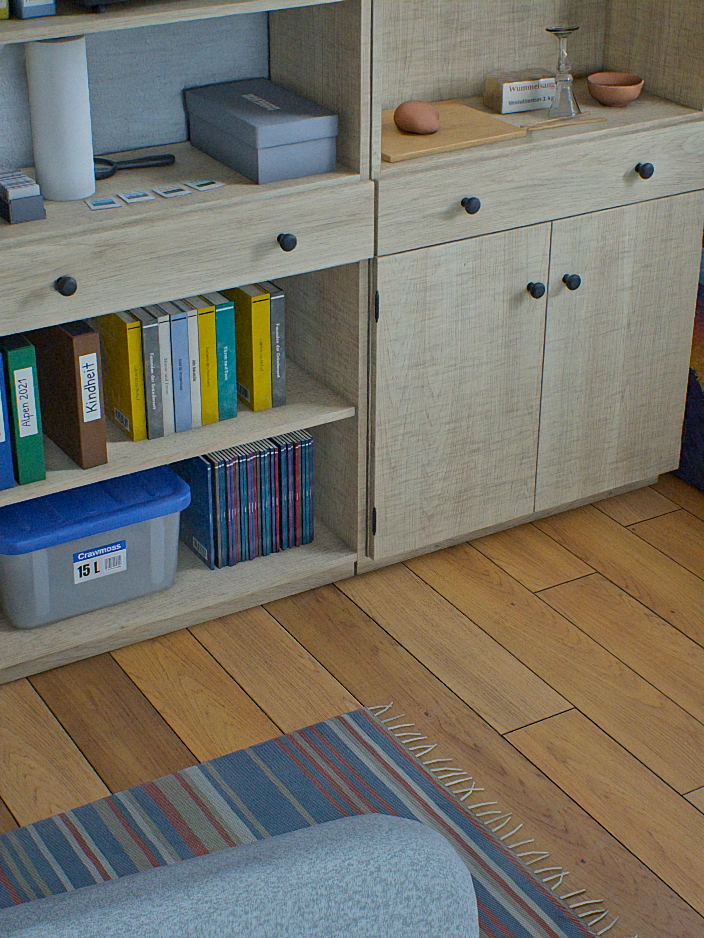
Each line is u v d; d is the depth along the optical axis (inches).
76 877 100.58
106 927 39.63
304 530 128.86
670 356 136.13
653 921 97.90
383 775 109.30
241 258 111.54
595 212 125.86
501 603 127.96
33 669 119.24
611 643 123.32
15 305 104.49
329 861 41.56
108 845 103.12
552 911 98.27
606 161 124.36
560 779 109.41
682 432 140.36
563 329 128.93
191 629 124.64
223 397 120.23
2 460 110.75
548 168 121.82
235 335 121.91
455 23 128.42
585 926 97.34
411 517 128.70
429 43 127.94
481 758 111.29
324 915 41.82
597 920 97.78
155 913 40.04
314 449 130.58
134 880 40.74
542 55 133.83
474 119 124.58
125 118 118.67
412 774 109.41
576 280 125.90
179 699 116.89
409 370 122.76
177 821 105.13
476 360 125.68
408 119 120.66
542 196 122.58
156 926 40.03
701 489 143.24
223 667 120.39
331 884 41.58
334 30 113.08
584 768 110.42
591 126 124.78
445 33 128.32
